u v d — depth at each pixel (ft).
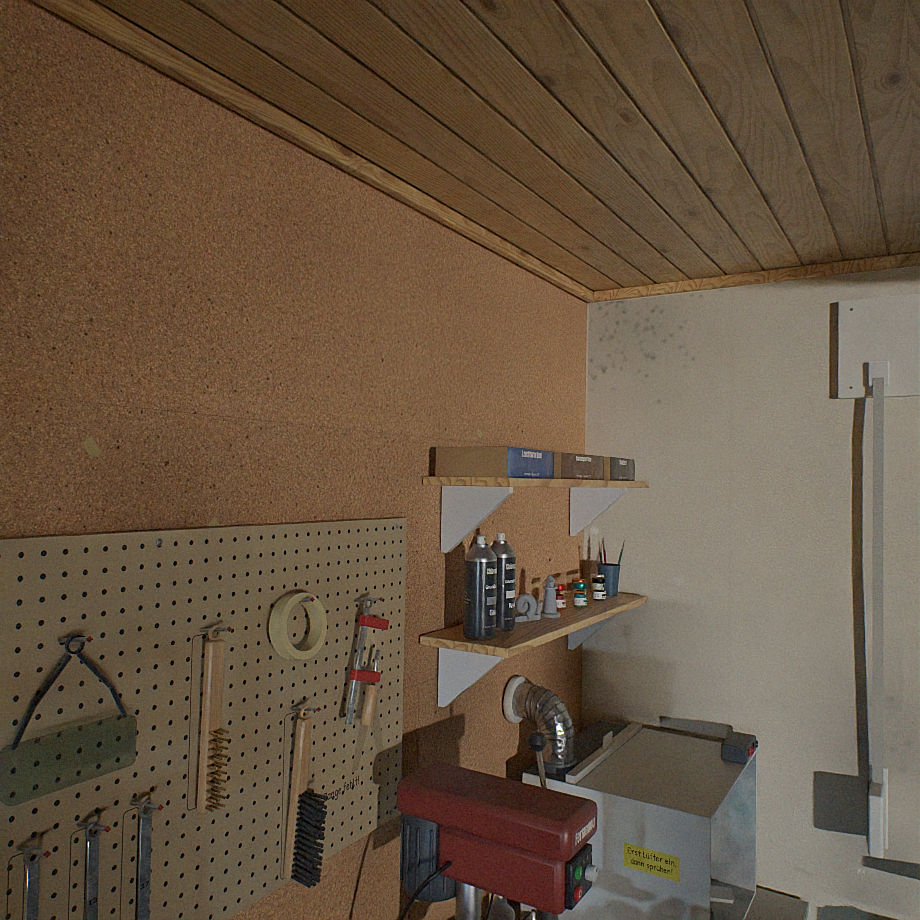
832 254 6.104
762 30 3.125
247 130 3.790
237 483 3.736
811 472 6.396
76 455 3.033
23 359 2.856
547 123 3.964
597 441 7.408
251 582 3.699
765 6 2.966
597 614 5.960
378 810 4.546
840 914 6.167
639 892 5.286
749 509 6.646
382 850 4.719
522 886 3.726
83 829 2.967
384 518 4.629
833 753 6.235
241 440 3.757
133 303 3.249
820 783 6.278
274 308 3.945
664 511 7.039
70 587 2.922
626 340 7.290
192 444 3.509
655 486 7.091
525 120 3.935
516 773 6.238
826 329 6.375
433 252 5.204
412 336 4.993
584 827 3.730
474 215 5.362
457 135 4.148
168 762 3.297
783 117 3.853
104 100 3.136
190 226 3.499
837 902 6.182
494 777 4.165
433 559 5.203
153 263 3.333
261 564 3.754
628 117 3.882
